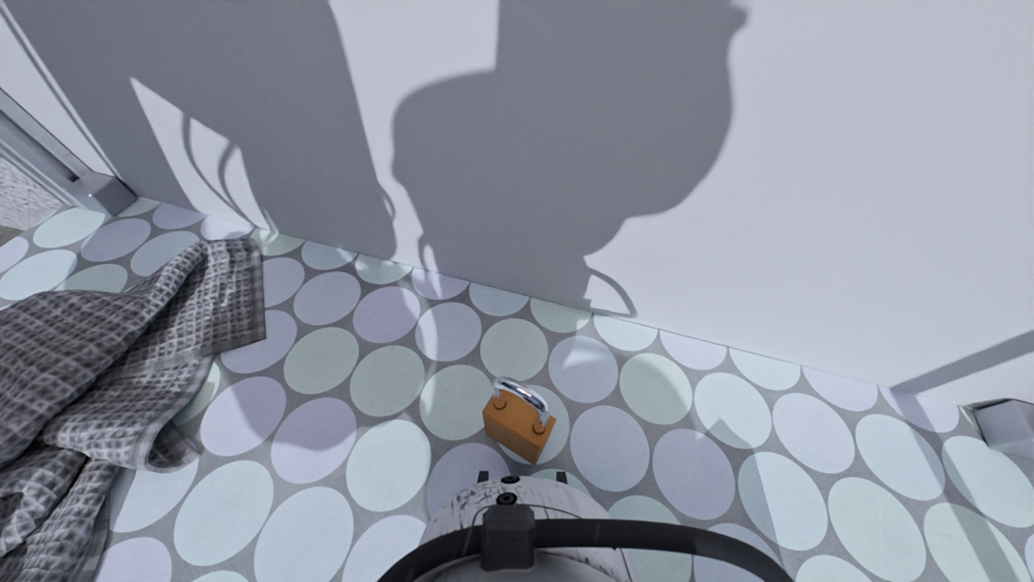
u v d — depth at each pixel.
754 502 0.225
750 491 0.228
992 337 0.208
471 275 0.307
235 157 0.270
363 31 0.170
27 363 0.223
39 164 0.311
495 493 0.126
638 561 0.206
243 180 0.290
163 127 0.266
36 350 0.229
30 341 0.233
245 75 0.208
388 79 0.186
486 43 0.159
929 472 0.238
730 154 0.168
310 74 0.196
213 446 0.233
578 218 0.224
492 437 0.239
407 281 0.313
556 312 0.300
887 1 0.116
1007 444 0.238
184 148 0.278
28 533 0.198
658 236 0.218
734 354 0.283
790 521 0.220
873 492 0.230
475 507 0.121
